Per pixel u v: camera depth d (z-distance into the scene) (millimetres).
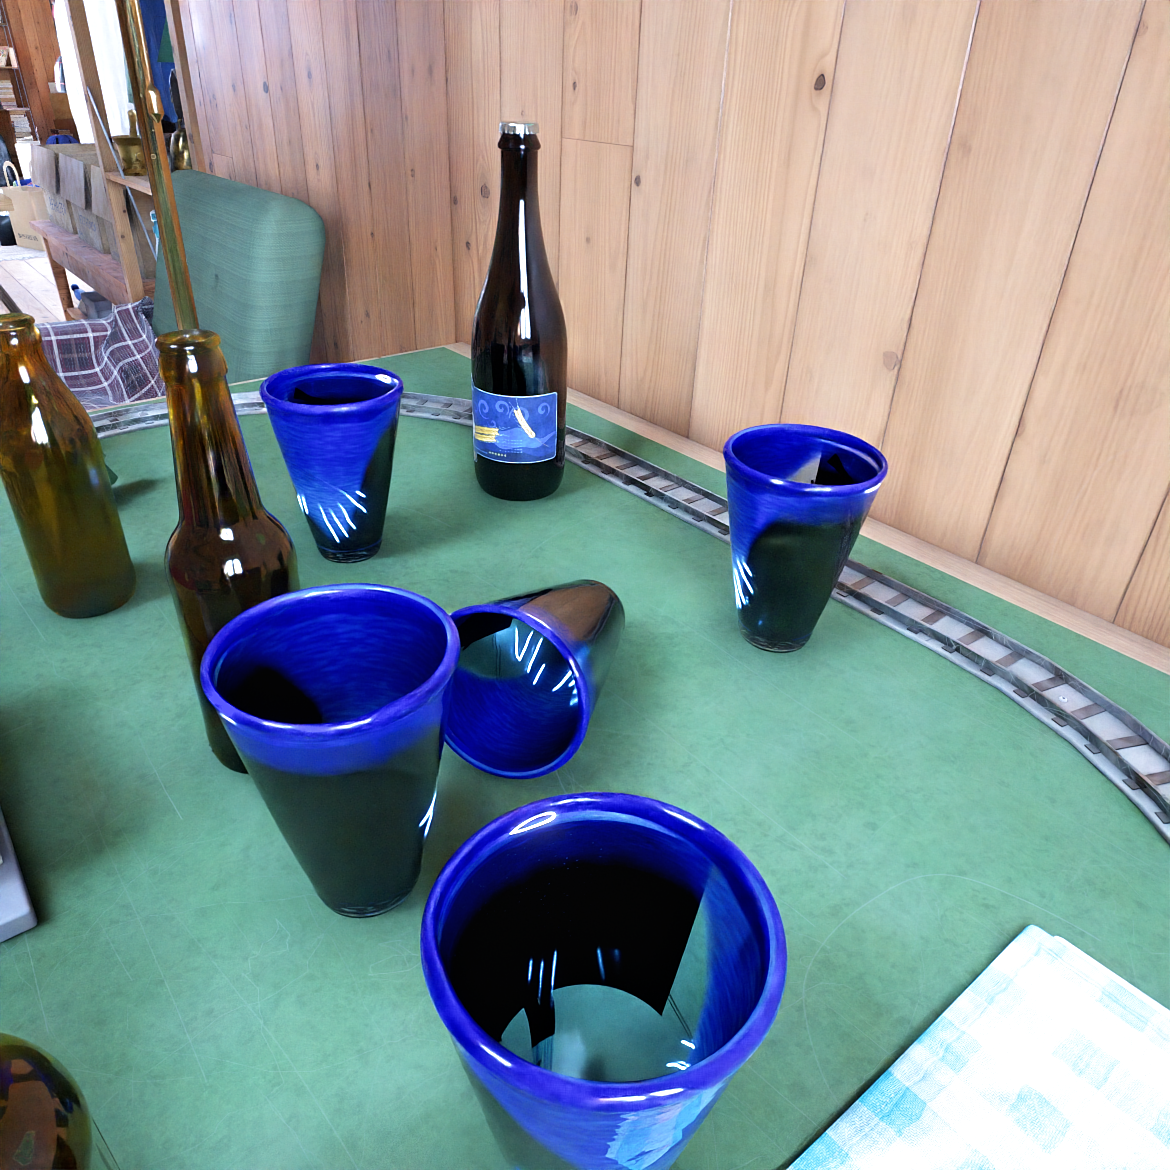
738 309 813
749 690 542
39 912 385
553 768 451
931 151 627
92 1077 323
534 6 895
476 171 1061
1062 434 618
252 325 1362
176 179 1575
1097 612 638
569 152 923
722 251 806
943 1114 320
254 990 357
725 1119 319
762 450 567
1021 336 619
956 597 647
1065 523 637
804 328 762
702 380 877
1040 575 664
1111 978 371
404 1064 333
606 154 882
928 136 625
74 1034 337
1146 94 515
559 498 772
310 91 1325
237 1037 339
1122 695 549
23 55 8225
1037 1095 326
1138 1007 359
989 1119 318
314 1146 306
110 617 589
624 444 887
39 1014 344
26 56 8243
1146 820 456
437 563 666
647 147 836
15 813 435
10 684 523
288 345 1390
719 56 740
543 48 904
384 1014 350
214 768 468
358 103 1226
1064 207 571
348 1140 308
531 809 269
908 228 659
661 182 836
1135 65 515
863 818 452
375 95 1186
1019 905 406
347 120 1265
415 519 728
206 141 1724
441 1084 327
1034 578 669
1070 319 590
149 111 844
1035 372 620
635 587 645
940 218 638
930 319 669
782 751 495
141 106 858
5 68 8182
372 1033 343
